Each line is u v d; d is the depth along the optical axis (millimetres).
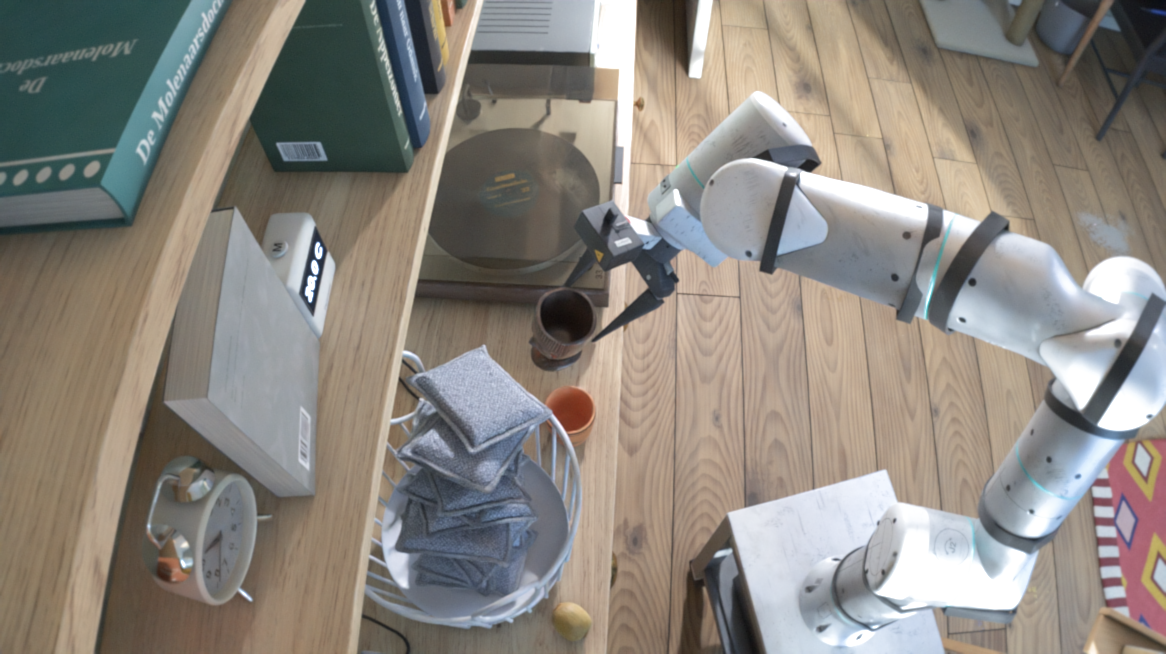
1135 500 1784
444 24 826
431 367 1194
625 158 1400
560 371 1191
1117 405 538
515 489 856
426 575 979
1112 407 542
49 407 236
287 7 354
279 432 505
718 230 720
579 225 839
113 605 512
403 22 614
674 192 861
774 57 2602
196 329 414
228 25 337
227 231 448
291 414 536
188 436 587
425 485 869
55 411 236
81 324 254
